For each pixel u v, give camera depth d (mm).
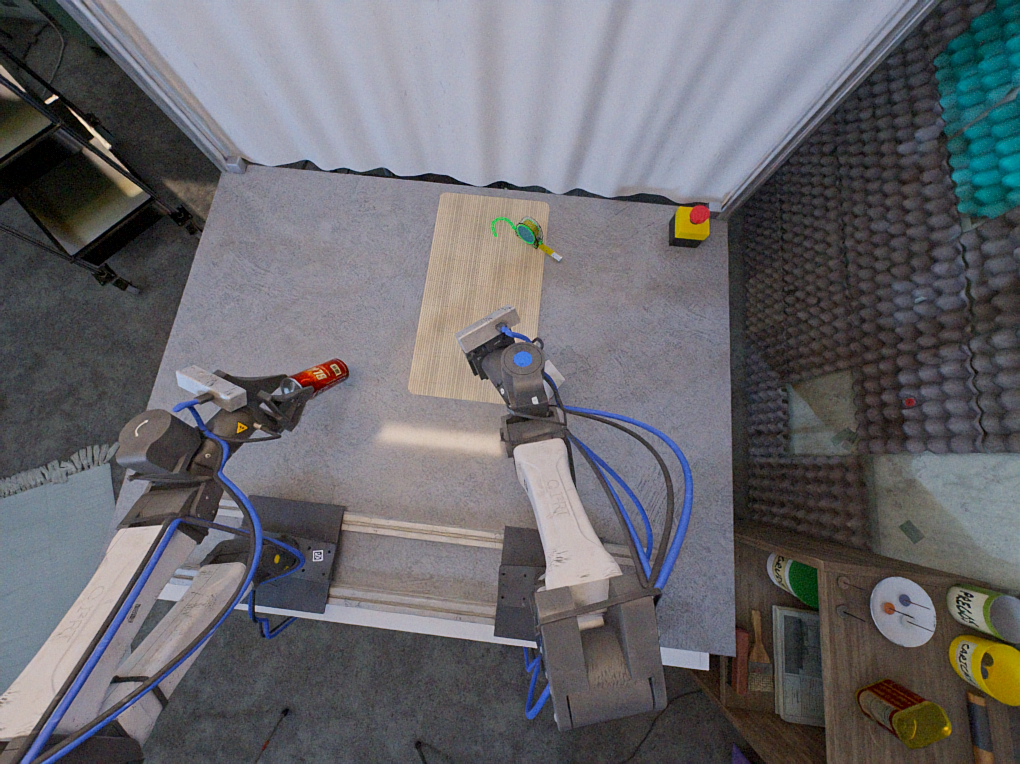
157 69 696
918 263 1020
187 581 671
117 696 365
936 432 931
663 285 824
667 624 681
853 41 528
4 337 1749
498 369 518
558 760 1387
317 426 760
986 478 846
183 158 1957
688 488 328
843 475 1148
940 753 717
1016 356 803
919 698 680
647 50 570
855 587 752
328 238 852
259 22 592
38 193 1730
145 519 414
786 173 1601
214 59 660
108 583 369
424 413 765
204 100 742
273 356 792
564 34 564
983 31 931
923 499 965
